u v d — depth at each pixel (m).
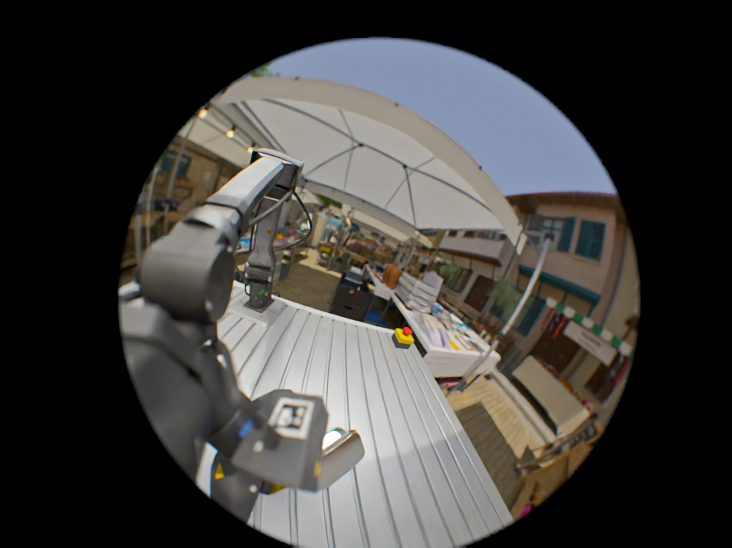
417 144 0.707
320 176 1.910
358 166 1.574
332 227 6.452
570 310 1.042
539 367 1.420
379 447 0.171
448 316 1.807
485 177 0.581
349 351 0.399
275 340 0.292
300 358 0.290
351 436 0.135
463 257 6.214
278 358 0.255
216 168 0.836
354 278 1.638
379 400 0.280
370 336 0.524
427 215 2.184
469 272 5.645
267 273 0.294
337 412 0.213
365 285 1.961
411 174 1.499
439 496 0.079
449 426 0.250
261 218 0.108
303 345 0.332
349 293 1.471
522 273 3.130
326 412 0.082
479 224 1.355
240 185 0.066
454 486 0.095
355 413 0.227
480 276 5.118
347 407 0.240
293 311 0.435
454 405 1.183
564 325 1.666
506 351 3.130
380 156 1.322
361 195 2.336
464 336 1.230
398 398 0.312
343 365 0.340
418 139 0.446
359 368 0.354
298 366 0.268
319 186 2.150
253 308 0.311
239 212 0.067
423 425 0.249
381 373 0.369
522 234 0.840
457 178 0.939
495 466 0.435
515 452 0.521
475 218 1.326
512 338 3.103
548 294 2.254
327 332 0.431
